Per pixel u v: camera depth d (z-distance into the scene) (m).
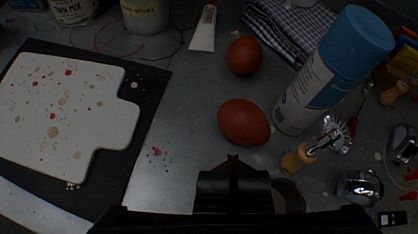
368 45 0.165
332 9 0.513
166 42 0.391
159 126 0.321
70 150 0.274
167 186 0.286
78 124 0.291
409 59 0.358
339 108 0.379
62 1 0.323
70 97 0.307
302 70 0.255
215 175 0.133
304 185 0.309
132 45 0.380
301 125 0.303
